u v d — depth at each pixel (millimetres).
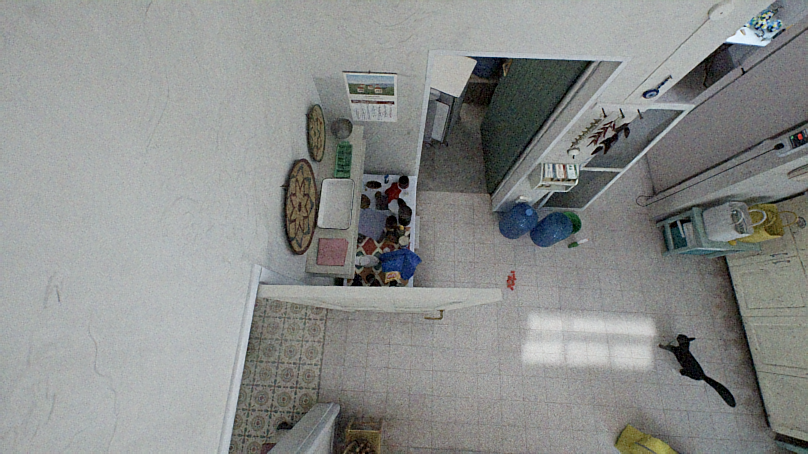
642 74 1500
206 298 820
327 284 2195
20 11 402
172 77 666
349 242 1701
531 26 1290
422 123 1961
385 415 2844
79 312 494
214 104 815
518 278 3195
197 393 801
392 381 2924
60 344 469
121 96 549
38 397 443
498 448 2761
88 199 500
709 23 1238
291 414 2851
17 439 420
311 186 1655
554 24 1276
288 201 1351
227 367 938
